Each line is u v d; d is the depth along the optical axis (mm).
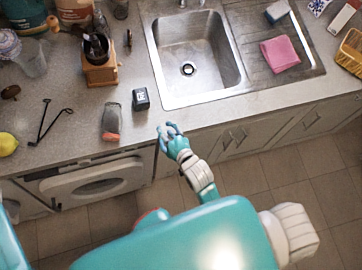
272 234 635
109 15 1334
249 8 1435
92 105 1175
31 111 1142
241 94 1259
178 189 2016
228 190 2049
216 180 2065
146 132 1158
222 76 1472
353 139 2286
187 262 575
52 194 1386
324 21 1447
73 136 1123
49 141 1108
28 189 1379
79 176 1313
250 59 1333
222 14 1399
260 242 605
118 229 1891
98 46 1085
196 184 856
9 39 1148
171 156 947
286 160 2171
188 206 1983
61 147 1104
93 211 1914
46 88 1181
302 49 1381
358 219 2073
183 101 1219
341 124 1960
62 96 1175
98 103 1180
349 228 2045
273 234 635
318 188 2121
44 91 1175
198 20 1439
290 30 1413
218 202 637
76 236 1855
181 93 1429
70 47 1256
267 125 1576
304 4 1473
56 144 1107
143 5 1370
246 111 1235
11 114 1130
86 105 1172
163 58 1488
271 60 1331
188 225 602
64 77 1205
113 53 1133
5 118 1122
